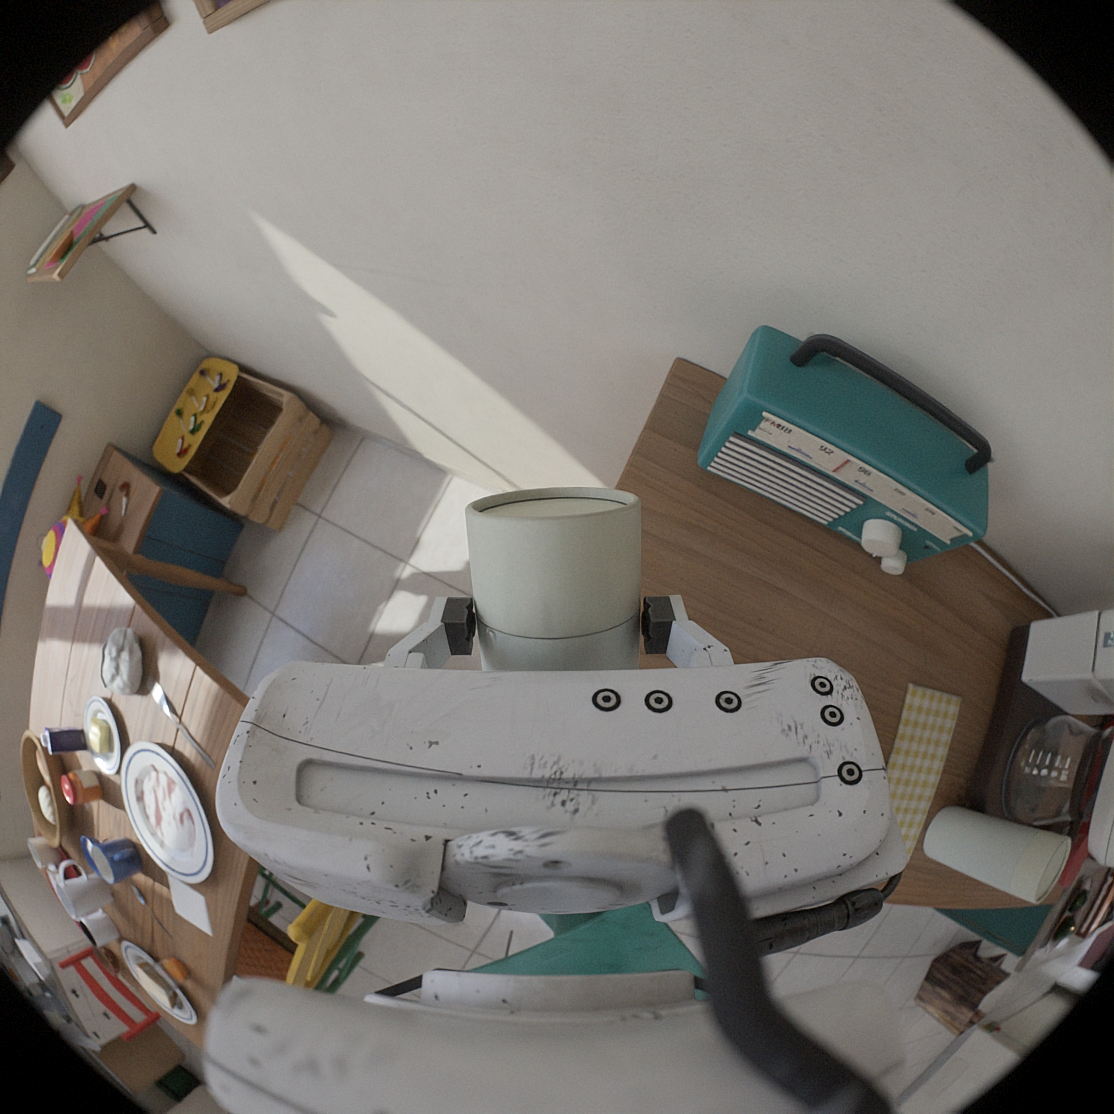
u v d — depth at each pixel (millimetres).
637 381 533
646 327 431
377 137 276
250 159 310
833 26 69
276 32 123
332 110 240
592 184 281
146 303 878
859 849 84
